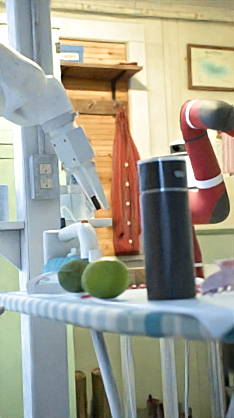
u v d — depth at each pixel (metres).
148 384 3.866
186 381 1.508
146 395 3.856
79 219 1.856
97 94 3.899
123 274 1.028
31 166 1.791
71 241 1.654
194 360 3.977
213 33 4.195
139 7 4.027
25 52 1.835
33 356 1.778
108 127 3.907
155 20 4.065
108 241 3.850
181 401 3.927
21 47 1.832
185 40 4.125
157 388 3.883
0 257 3.193
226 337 0.727
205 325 0.712
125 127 3.852
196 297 1.005
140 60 3.988
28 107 1.433
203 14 4.077
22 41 1.835
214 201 2.728
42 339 1.788
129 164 3.755
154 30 4.058
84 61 3.888
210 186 2.704
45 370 1.785
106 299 1.040
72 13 3.885
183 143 2.947
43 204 1.818
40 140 1.810
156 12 3.968
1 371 3.154
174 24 4.107
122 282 1.025
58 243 1.642
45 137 1.835
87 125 3.863
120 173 3.748
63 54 3.649
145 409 3.832
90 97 3.882
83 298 1.104
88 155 1.419
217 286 1.005
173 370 2.643
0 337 3.164
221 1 4.086
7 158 3.242
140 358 3.861
